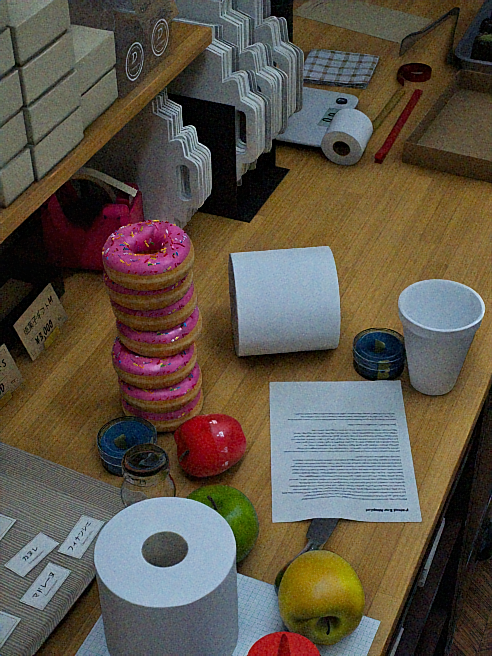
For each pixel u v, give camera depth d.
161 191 1.432
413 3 2.098
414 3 2.098
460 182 1.604
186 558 0.933
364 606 0.984
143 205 1.459
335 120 1.625
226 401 1.251
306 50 1.947
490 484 1.943
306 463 1.174
